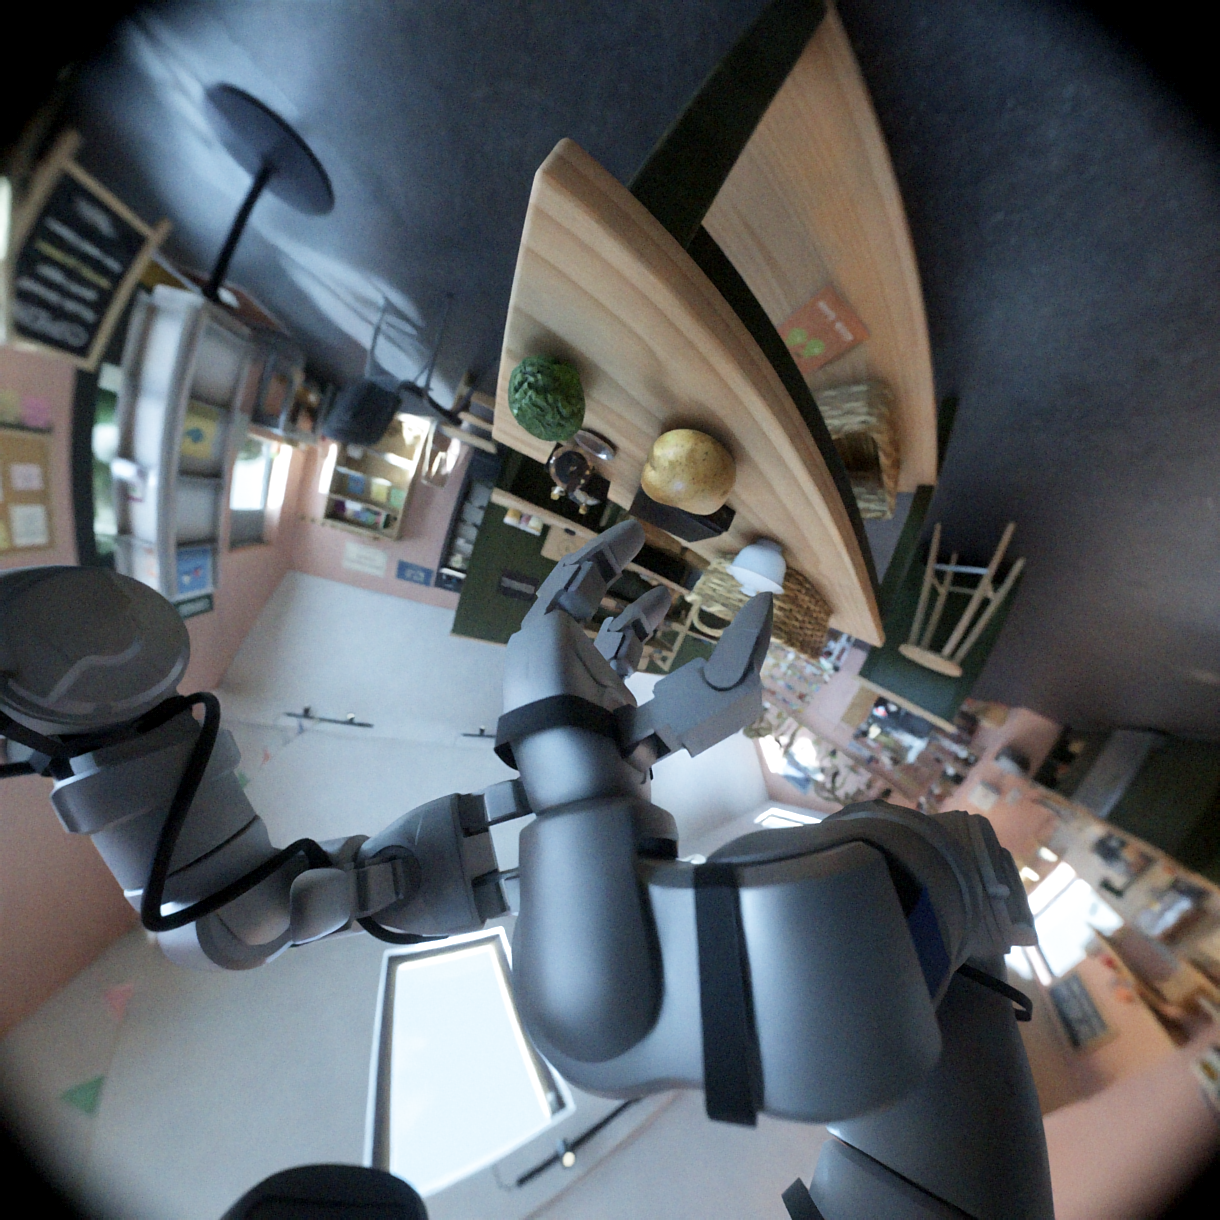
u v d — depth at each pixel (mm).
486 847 145
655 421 194
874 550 1442
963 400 399
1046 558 557
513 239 462
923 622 1077
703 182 67
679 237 80
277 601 2317
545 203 52
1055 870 1027
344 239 410
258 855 66
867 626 484
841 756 5427
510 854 2770
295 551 2496
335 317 835
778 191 149
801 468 167
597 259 73
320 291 639
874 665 1259
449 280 630
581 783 73
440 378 1453
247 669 1859
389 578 3294
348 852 106
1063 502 375
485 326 882
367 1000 963
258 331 889
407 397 943
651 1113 624
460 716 3295
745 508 285
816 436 199
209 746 59
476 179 289
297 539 2462
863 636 595
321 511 2511
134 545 314
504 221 406
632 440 242
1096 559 387
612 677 128
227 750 71
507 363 169
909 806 3961
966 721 3500
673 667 3156
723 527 307
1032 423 308
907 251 142
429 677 3272
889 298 206
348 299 711
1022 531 566
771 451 166
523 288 95
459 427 2455
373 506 2738
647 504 334
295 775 1822
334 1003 843
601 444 255
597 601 139
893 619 1205
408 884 107
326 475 2384
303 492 2307
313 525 2516
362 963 1214
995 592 803
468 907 111
